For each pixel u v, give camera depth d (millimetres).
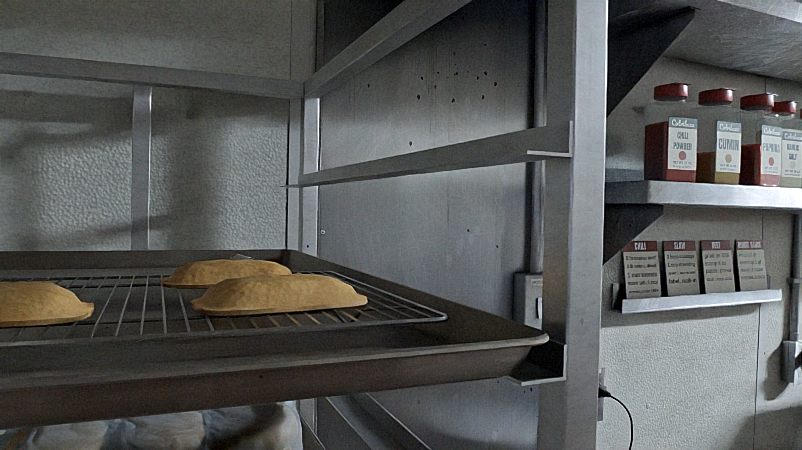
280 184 963
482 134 1108
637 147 1275
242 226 940
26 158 816
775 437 1495
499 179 1126
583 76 321
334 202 995
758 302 1398
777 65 1335
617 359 1265
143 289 608
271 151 956
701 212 1360
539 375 322
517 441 1157
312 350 365
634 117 1270
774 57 1268
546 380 315
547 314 337
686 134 1105
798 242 1485
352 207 1008
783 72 1398
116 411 236
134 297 554
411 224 1053
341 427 1008
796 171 1244
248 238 944
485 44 1107
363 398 624
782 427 1506
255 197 947
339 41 992
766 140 1164
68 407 228
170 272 766
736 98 1402
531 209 1157
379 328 437
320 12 974
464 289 1100
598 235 327
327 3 982
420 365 288
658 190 976
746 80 1416
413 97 1049
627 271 1255
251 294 386
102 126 855
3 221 806
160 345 368
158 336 319
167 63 889
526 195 1152
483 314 380
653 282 1281
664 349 1322
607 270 1248
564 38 325
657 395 1317
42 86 822
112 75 792
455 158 439
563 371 320
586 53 321
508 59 1128
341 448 1009
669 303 1275
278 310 388
